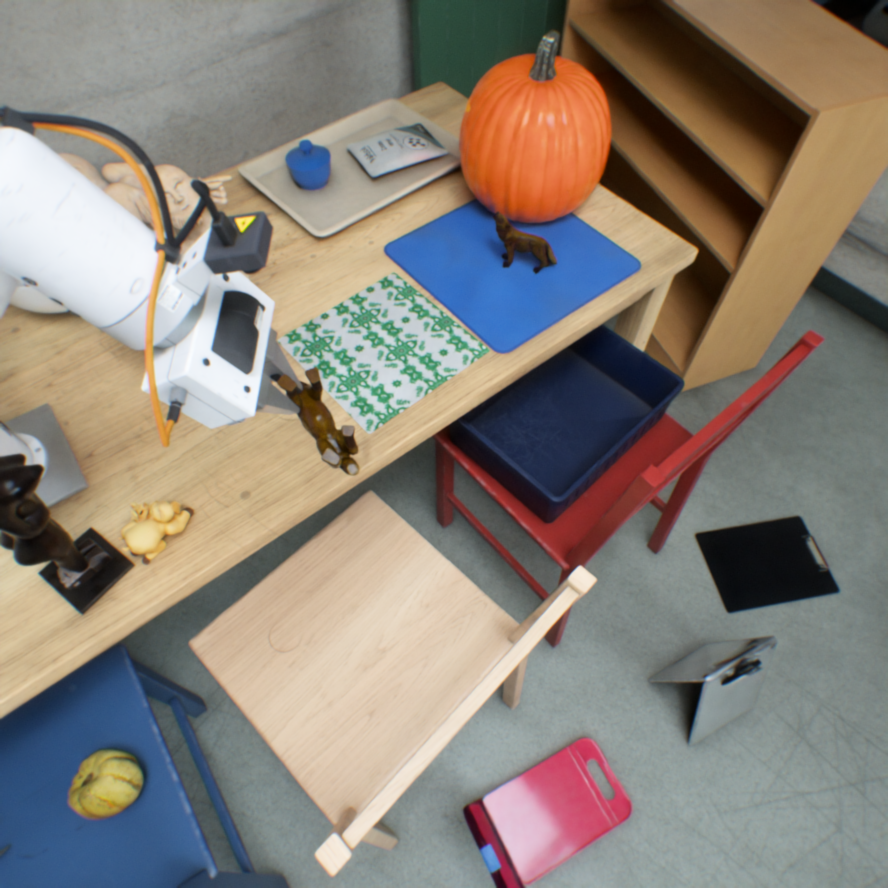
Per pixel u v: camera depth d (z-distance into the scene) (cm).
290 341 105.4
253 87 167.7
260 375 48.8
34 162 33.8
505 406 134.7
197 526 86.8
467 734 140.5
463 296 111.2
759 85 162.1
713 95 162.1
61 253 35.8
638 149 181.0
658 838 129.6
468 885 125.1
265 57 164.4
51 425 95.0
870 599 157.8
